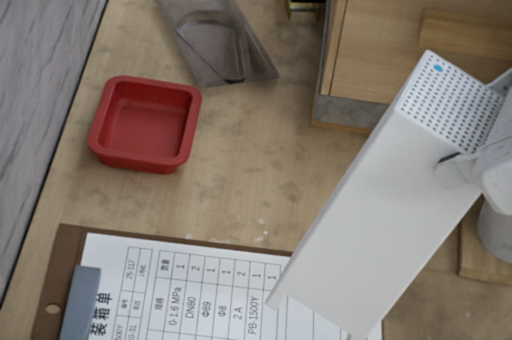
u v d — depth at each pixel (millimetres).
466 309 1282
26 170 1267
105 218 1324
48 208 1325
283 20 1627
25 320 1209
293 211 1363
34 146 1291
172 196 1360
